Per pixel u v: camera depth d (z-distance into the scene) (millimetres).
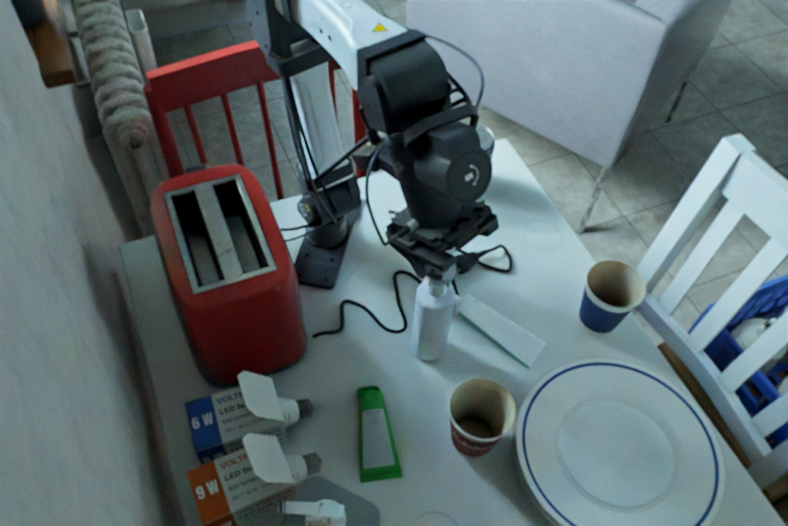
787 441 1047
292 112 859
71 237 812
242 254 946
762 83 2553
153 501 804
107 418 690
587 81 1704
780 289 1425
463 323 1032
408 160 698
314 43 869
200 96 1199
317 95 891
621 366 946
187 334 868
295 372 976
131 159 1540
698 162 2301
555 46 1698
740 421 1136
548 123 1871
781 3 2861
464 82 1967
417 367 986
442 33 1898
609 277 1011
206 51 2563
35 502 404
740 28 2750
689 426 902
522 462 861
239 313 833
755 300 1414
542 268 1096
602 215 2152
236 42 2599
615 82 1659
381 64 651
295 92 883
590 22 1603
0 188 553
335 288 1062
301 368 980
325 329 1018
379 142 792
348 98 2434
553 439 894
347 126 2351
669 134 2377
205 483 811
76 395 589
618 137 1761
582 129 1811
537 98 1837
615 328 1035
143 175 1401
